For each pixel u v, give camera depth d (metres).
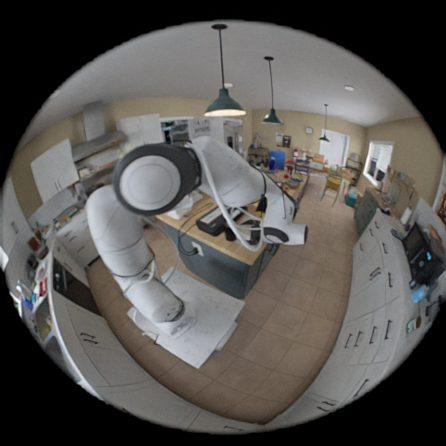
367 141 2.293
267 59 0.512
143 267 0.249
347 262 1.531
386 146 1.290
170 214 0.972
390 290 0.452
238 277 0.942
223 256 0.866
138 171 0.116
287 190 1.198
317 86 0.961
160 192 0.138
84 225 1.337
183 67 0.688
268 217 0.434
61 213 1.147
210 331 0.472
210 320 0.516
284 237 0.420
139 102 1.414
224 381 0.586
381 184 1.461
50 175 0.692
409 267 0.386
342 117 2.262
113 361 0.369
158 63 0.436
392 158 1.098
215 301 0.595
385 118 0.708
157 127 1.862
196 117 2.657
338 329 0.846
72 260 1.152
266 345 0.892
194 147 0.155
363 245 1.265
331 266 1.529
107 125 1.260
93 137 1.065
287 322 1.062
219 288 1.400
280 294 1.332
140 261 0.238
